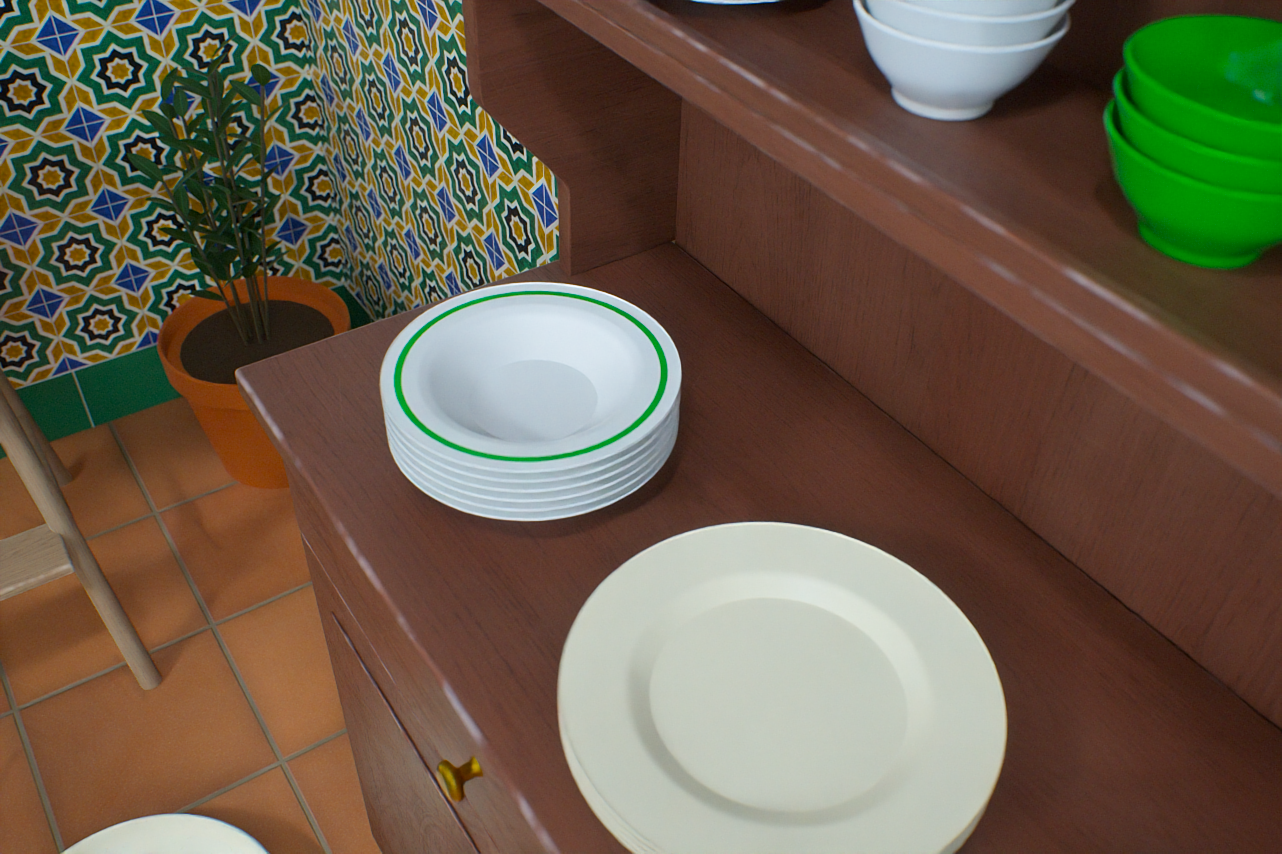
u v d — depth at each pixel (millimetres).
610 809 683
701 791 705
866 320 998
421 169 1811
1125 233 598
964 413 936
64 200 1991
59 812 1658
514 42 974
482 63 969
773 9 803
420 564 873
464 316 965
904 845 672
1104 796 742
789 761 727
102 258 2085
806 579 826
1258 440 484
